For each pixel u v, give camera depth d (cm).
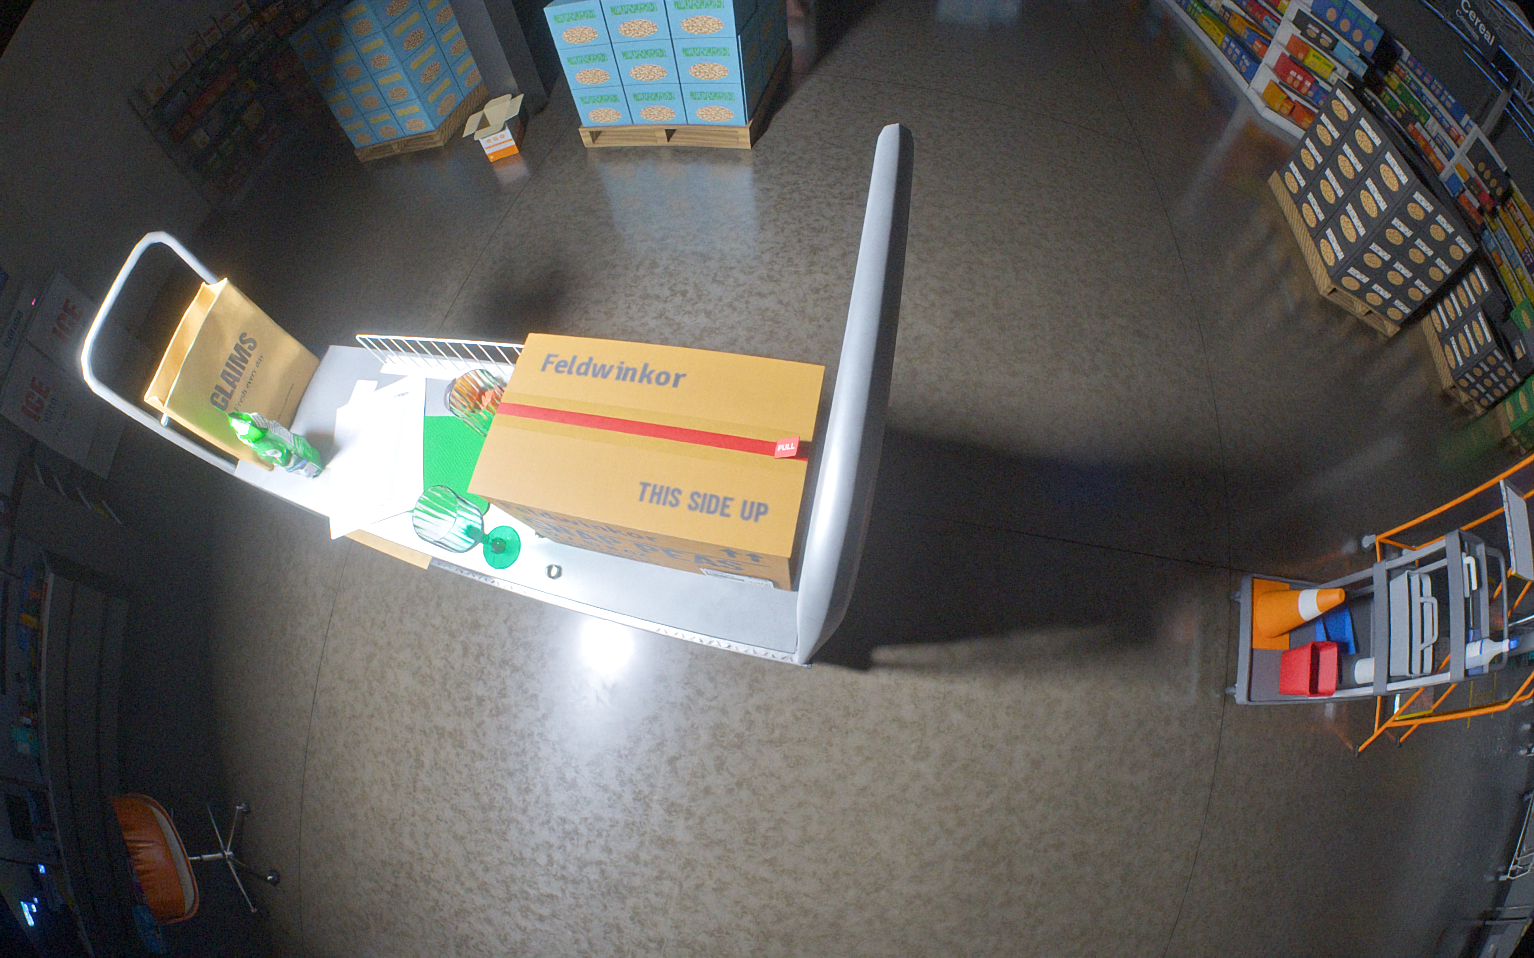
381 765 155.1
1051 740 153.2
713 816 150.9
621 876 143.2
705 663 169.0
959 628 169.1
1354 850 106.4
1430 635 86.2
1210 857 126.9
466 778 154.9
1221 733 145.4
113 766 119.7
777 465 58.1
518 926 134.1
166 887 61.2
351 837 142.4
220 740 152.2
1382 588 104.1
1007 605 170.7
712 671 168.0
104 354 192.5
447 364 96.8
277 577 183.3
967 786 150.2
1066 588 171.2
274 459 79.8
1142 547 174.2
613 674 168.5
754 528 55.8
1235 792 135.3
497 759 157.8
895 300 27.5
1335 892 100.0
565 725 162.4
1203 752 143.9
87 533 131.1
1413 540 158.7
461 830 147.4
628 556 78.0
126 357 222.2
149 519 199.3
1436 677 67.0
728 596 79.2
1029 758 151.7
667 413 60.9
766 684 165.9
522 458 59.9
